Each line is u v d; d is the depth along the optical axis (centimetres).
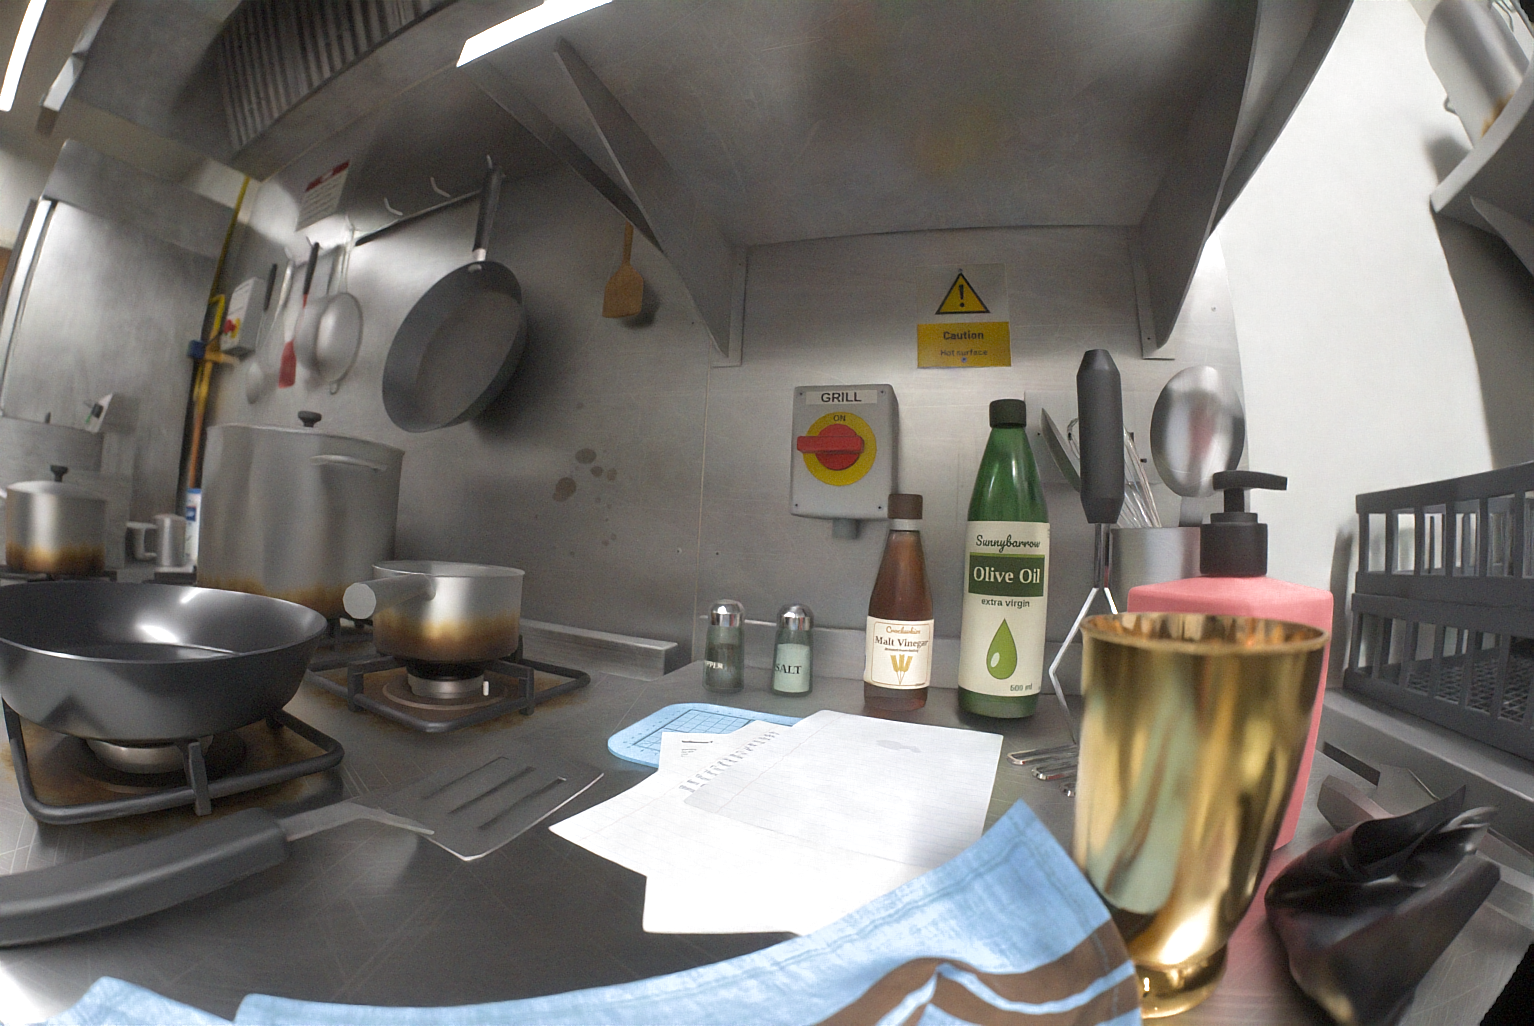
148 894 9.1
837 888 20.2
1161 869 11.3
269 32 94.5
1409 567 37.3
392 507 64.5
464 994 12.3
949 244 59.9
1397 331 39.3
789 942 16.6
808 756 34.2
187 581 72.2
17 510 36.8
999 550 44.0
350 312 97.8
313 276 106.1
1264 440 46.1
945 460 57.9
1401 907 6.0
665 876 20.7
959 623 55.7
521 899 18.0
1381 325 40.4
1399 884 8.8
